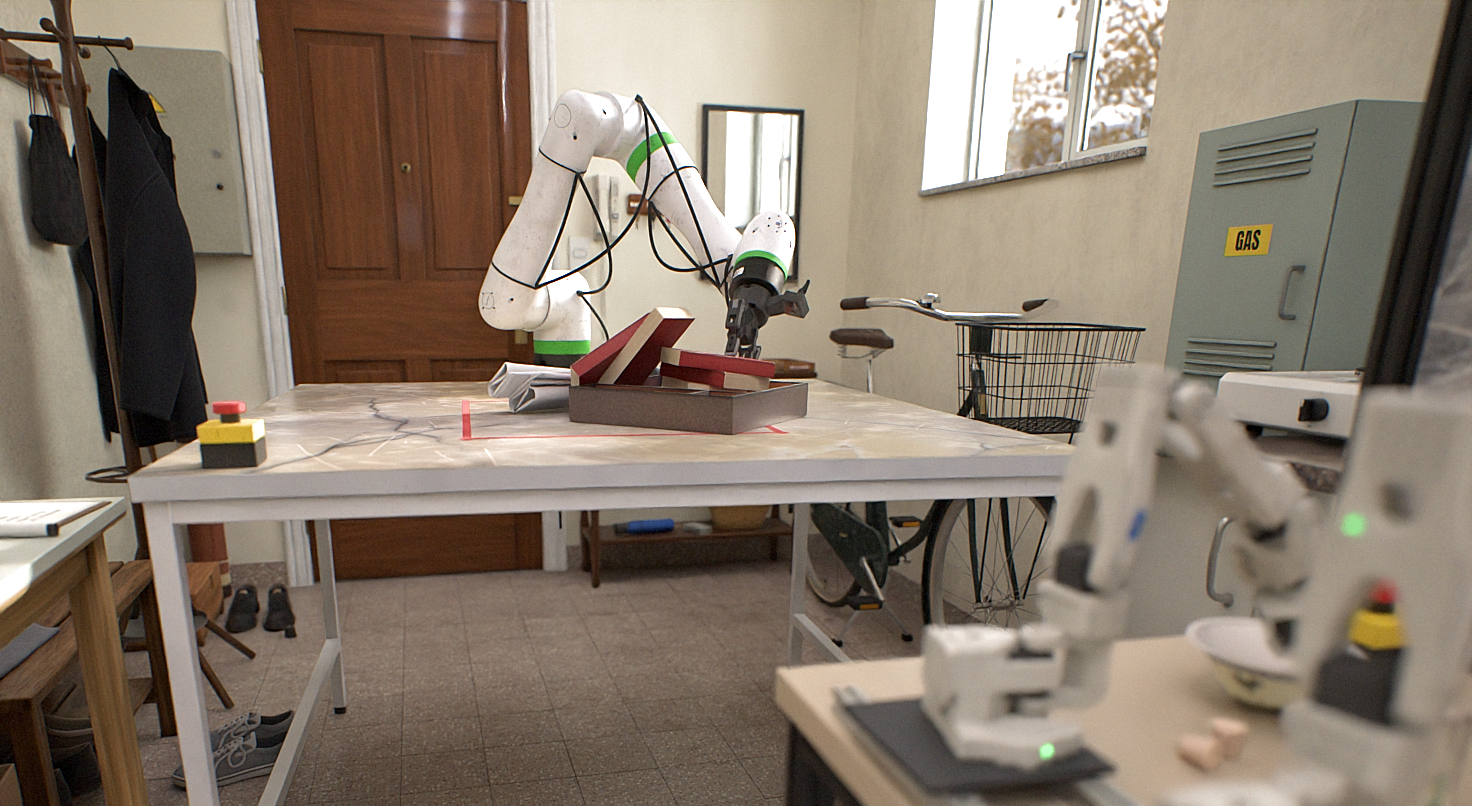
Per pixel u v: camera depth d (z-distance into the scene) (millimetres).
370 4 3295
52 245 2800
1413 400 417
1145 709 791
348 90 3358
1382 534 434
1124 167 2369
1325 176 1606
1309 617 468
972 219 3028
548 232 2057
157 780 2275
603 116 1947
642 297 3787
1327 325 1660
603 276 3682
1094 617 641
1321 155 1611
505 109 3484
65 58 2297
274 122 3330
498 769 2344
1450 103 831
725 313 3879
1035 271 2738
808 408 1956
